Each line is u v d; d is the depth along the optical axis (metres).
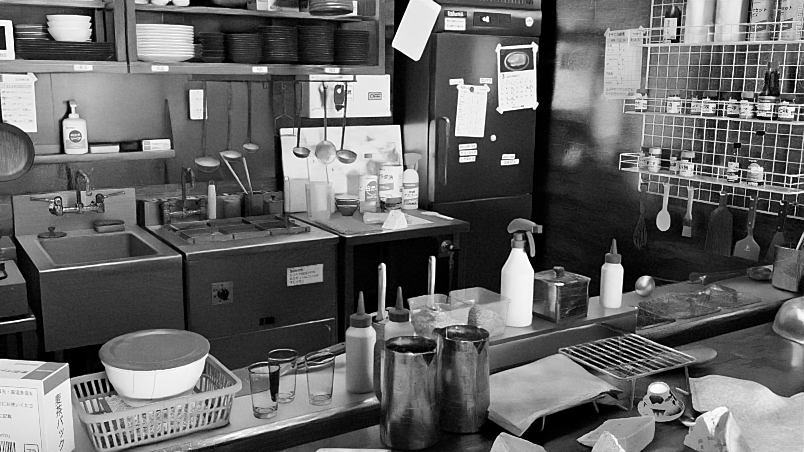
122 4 2.714
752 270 2.430
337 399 1.513
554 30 3.801
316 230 3.144
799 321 1.882
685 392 1.567
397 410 1.313
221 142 3.366
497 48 3.689
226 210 3.294
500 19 3.661
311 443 1.343
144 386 1.302
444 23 3.503
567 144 3.799
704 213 3.178
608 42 3.519
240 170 3.433
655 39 3.302
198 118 3.263
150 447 1.313
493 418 1.397
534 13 3.765
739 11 2.853
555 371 1.567
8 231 2.983
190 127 3.283
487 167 3.783
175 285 2.714
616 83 3.502
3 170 2.676
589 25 3.607
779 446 1.349
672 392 1.460
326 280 3.061
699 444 1.330
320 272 3.040
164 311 2.710
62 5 2.740
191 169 3.080
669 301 2.192
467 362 1.363
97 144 3.021
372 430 1.394
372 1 3.634
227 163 3.316
